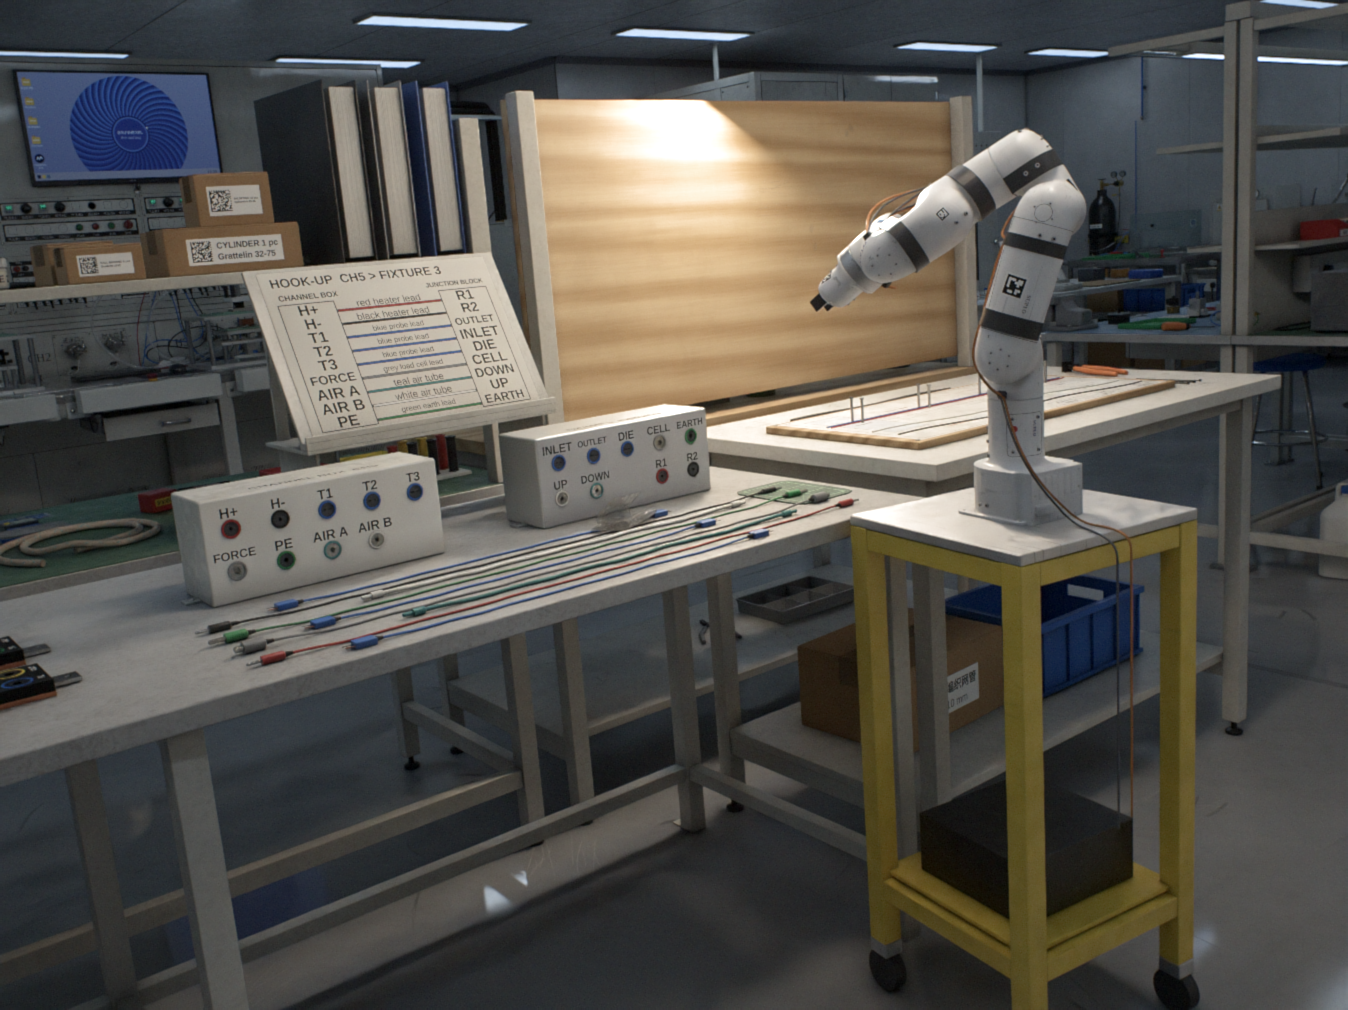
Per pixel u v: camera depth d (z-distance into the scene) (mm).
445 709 3174
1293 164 9324
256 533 1737
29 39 6135
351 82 2221
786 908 2343
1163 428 2584
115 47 6521
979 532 1755
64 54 6517
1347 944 2096
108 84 5365
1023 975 1756
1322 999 1959
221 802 3009
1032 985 1752
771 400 2994
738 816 2728
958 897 1925
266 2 5713
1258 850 2418
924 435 2255
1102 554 1706
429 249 2359
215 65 5650
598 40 7510
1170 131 10024
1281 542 4087
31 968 2057
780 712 2769
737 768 2729
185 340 5703
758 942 2239
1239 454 2797
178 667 1467
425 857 2653
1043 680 2718
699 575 1765
